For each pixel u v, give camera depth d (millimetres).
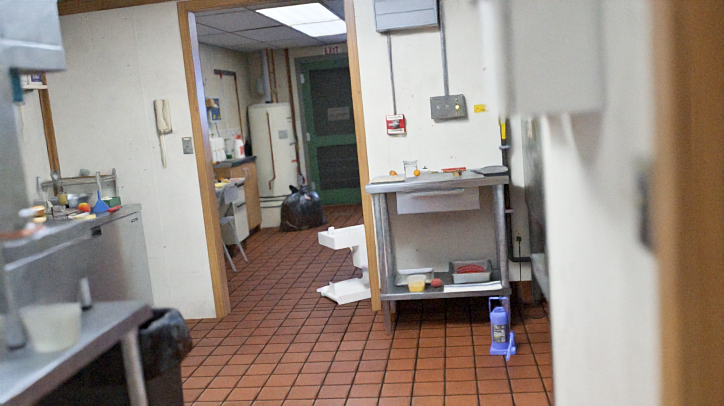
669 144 644
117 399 1905
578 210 1228
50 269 1567
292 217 7564
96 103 4418
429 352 3558
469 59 4051
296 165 9032
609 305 1021
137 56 4327
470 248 4231
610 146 942
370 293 4658
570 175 1287
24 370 1327
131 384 1755
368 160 4231
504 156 4058
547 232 1670
